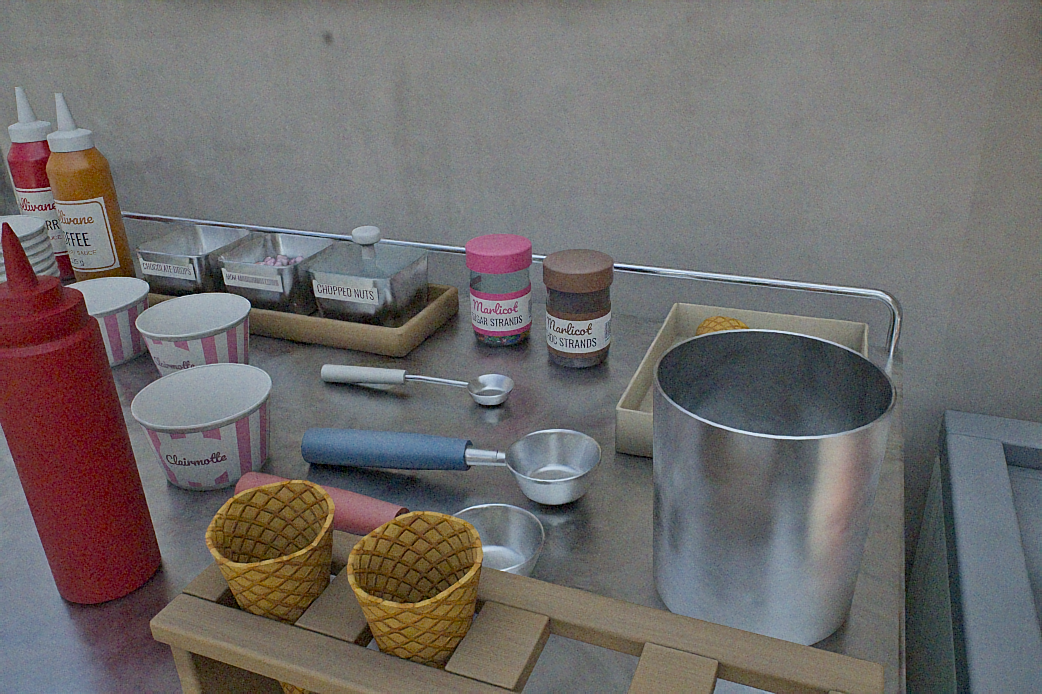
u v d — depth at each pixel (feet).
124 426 1.486
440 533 1.045
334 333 2.459
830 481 1.216
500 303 2.390
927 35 2.236
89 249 2.828
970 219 2.379
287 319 2.504
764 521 1.247
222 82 3.127
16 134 2.871
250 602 1.028
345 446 1.854
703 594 1.360
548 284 2.240
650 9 2.466
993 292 2.435
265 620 1.027
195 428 1.733
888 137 2.371
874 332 2.609
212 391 1.995
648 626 1.000
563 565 1.582
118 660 1.398
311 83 2.989
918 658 2.251
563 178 2.782
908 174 2.391
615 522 1.695
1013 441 2.288
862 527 1.316
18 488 1.865
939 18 2.210
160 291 2.731
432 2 2.703
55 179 2.734
